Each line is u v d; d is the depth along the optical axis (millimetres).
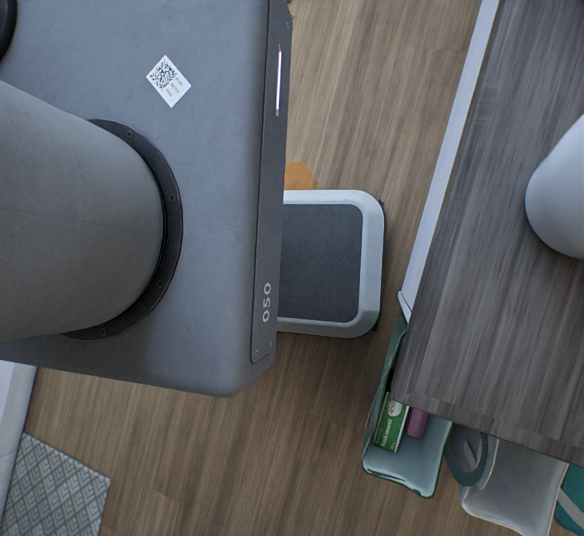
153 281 210
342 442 1133
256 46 202
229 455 1241
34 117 142
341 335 943
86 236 154
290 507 1176
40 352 233
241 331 201
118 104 220
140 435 1344
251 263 207
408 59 1101
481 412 209
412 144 1092
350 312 889
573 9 201
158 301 208
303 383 1172
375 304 917
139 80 216
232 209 197
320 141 1173
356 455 1120
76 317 176
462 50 1058
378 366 1107
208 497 1260
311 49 1188
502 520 723
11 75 246
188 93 206
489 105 212
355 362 1127
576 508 648
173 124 208
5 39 243
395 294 1097
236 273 198
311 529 1155
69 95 231
